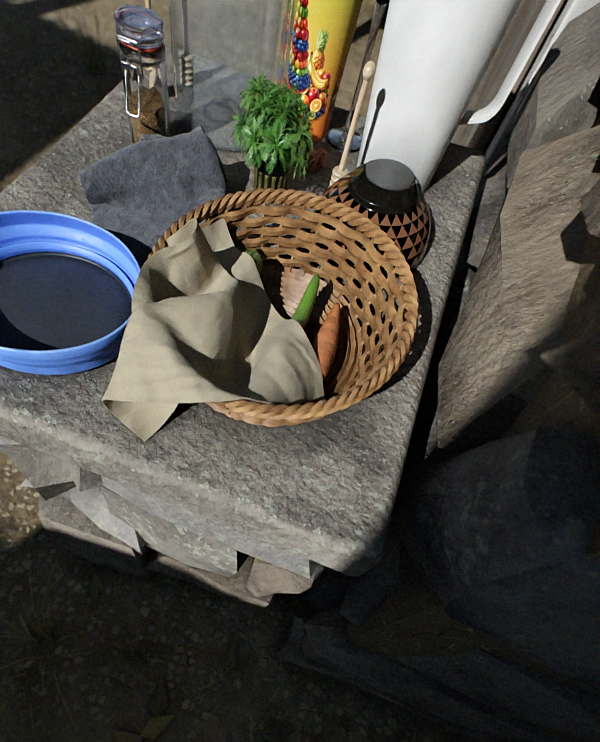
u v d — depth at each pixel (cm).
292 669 81.6
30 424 36.0
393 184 45.4
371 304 46.8
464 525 29.2
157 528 56.6
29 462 55.4
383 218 45.6
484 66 46.8
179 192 47.6
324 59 52.6
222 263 42.4
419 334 45.4
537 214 43.7
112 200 48.1
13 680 76.3
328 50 52.0
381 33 210.3
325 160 56.0
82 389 37.6
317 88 54.7
